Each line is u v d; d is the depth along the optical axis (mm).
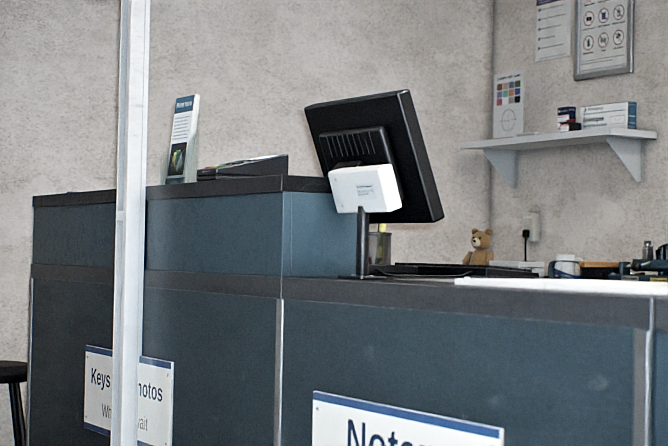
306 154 5085
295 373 2215
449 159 5464
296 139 5062
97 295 3029
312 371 2166
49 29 4528
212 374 2492
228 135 4901
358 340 2046
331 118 2762
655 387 1502
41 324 3368
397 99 2550
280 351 2257
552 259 5219
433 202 2591
